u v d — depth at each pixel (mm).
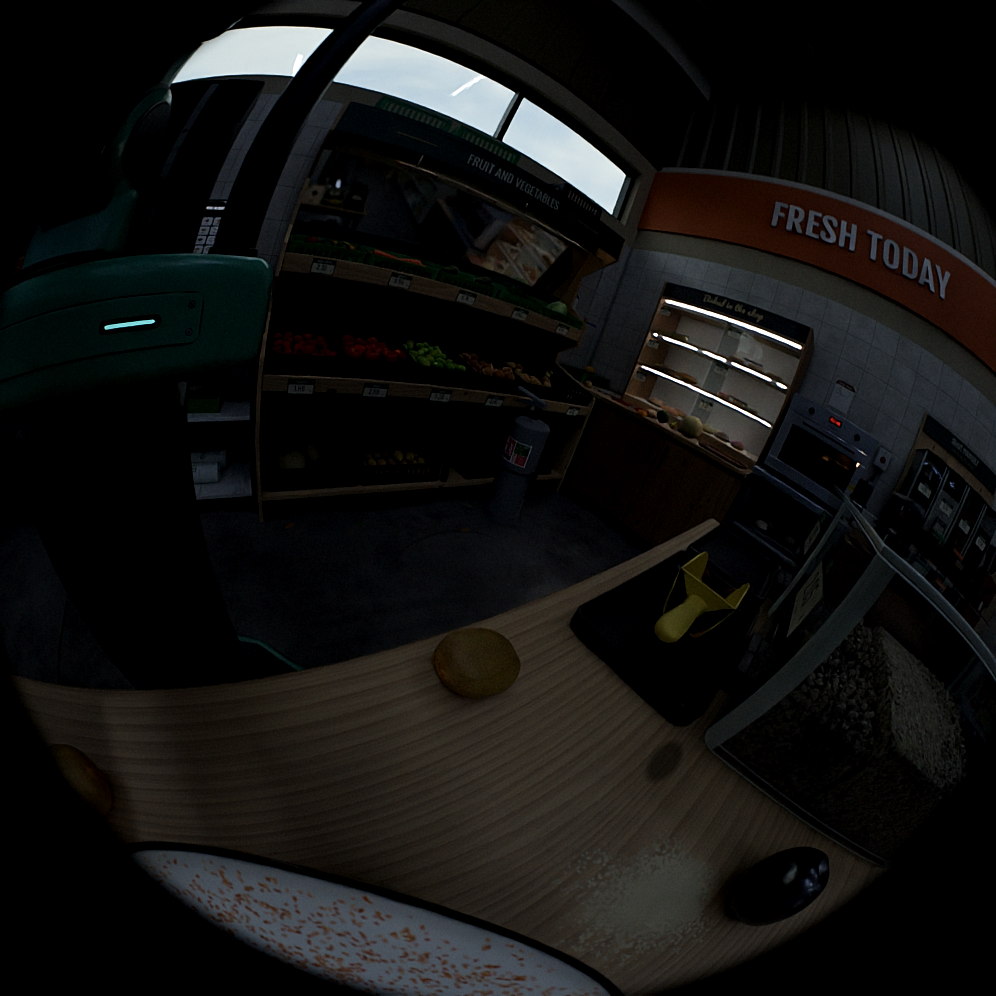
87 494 168
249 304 153
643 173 2128
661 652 268
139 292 81
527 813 125
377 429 2150
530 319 2028
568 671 233
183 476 282
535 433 1743
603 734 186
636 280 2612
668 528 1992
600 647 249
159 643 294
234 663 437
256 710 125
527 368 2396
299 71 99
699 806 131
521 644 247
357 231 1374
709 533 509
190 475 316
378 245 1505
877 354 1266
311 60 92
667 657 263
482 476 2107
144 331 95
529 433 1743
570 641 263
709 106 1519
